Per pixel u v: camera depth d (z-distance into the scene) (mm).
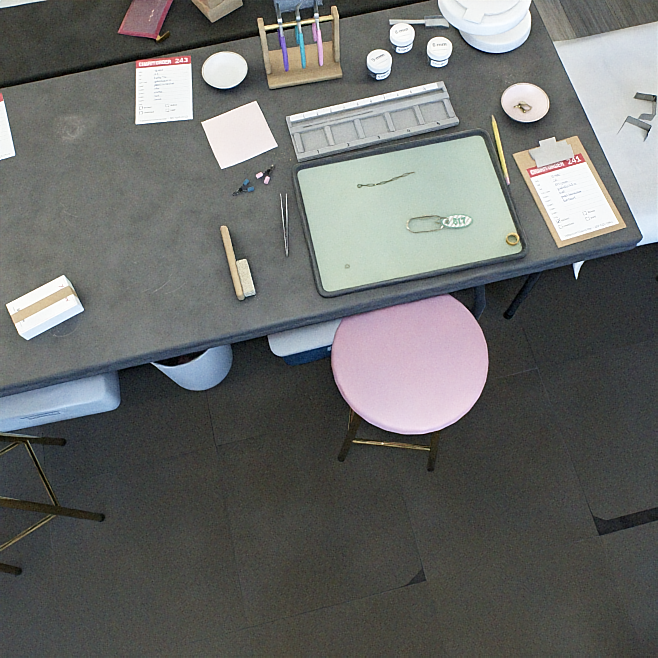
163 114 1156
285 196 1092
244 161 1118
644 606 1675
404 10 1229
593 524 1749
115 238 1071
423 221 1064
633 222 1059
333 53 1167
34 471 1834
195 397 1899
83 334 1013
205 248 1061
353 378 1235
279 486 1803
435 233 1056
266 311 1019
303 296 1027
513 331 1947
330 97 1162
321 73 1168
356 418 1421
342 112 1144
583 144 1114
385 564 1726
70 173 1118
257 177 1100
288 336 1730
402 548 1739
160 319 1019
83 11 1248
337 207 1077
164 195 1098
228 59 1186
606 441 1826
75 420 1883
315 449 1837
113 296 1034
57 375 994
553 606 1680
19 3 1258
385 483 1799
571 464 1806
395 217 1068
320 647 1659
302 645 1662
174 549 1751
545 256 1041
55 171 1120
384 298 1025
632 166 1303
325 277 1033
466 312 1277
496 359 1918
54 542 1765
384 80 1172
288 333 1733
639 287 1987
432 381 1230
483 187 1084
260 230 1070
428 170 1098
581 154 1103
